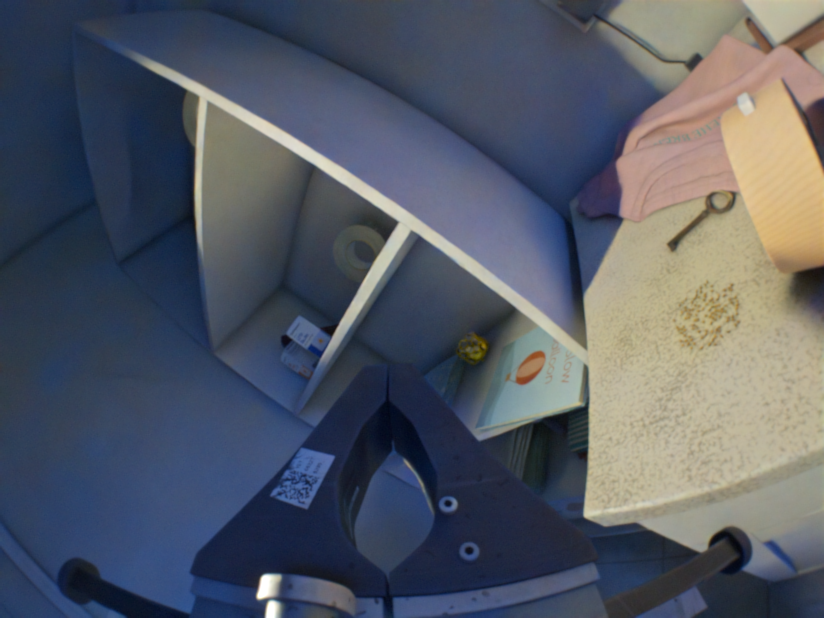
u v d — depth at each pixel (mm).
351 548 51
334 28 477
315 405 893
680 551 528
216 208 460
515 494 61
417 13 420
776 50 109
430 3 401
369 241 699
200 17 426
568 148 496
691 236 204
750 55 145
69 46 393
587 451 618
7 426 396
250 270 746
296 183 676
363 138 355
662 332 191
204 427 761
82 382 608
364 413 89
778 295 107
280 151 524
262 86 329
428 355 1005
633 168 304
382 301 922
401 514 893
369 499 879
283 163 564
